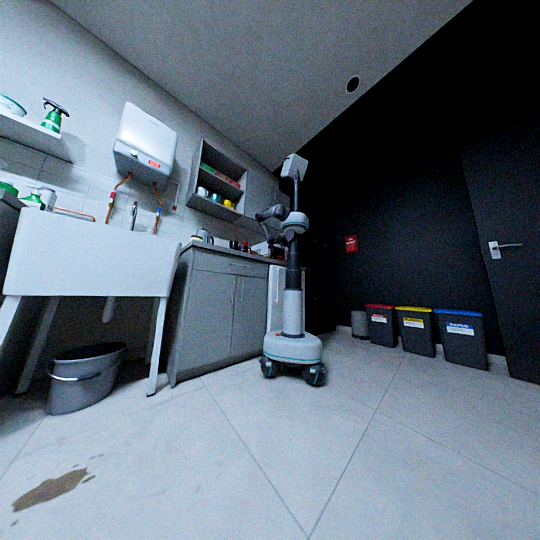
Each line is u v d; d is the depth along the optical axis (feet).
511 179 4.069
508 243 3.958
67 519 1.177
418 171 6.534
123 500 1.294
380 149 6.628
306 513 1.262
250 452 1.723
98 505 1.259
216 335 3.401
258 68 4.376
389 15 3.469
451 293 5.319
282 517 1.234
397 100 4.958
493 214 4.205
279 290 4.796
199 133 5.593
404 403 2.628
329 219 9.450
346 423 2.168
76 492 1.332
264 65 4.313
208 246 3.431
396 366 4.030
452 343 4.424
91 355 2.740
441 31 3.648
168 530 1.144
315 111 5.348
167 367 3.230
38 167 3.103
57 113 3.062
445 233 5.652
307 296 6.451
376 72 4.358
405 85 4.600
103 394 2.423
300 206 9.781
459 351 4.315
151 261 2.682
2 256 1.922
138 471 1.502
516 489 1.483
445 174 5.897
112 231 2.371
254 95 4.981
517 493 1.453
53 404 2.104
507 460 1.752
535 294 3.581
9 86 2.984
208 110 5.450
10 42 3.046
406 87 4.643
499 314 3.902
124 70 4.265
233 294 3.799
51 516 1.189
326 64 4.246
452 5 3.321
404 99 4.926
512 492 1.459
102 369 2.382
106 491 1.347
